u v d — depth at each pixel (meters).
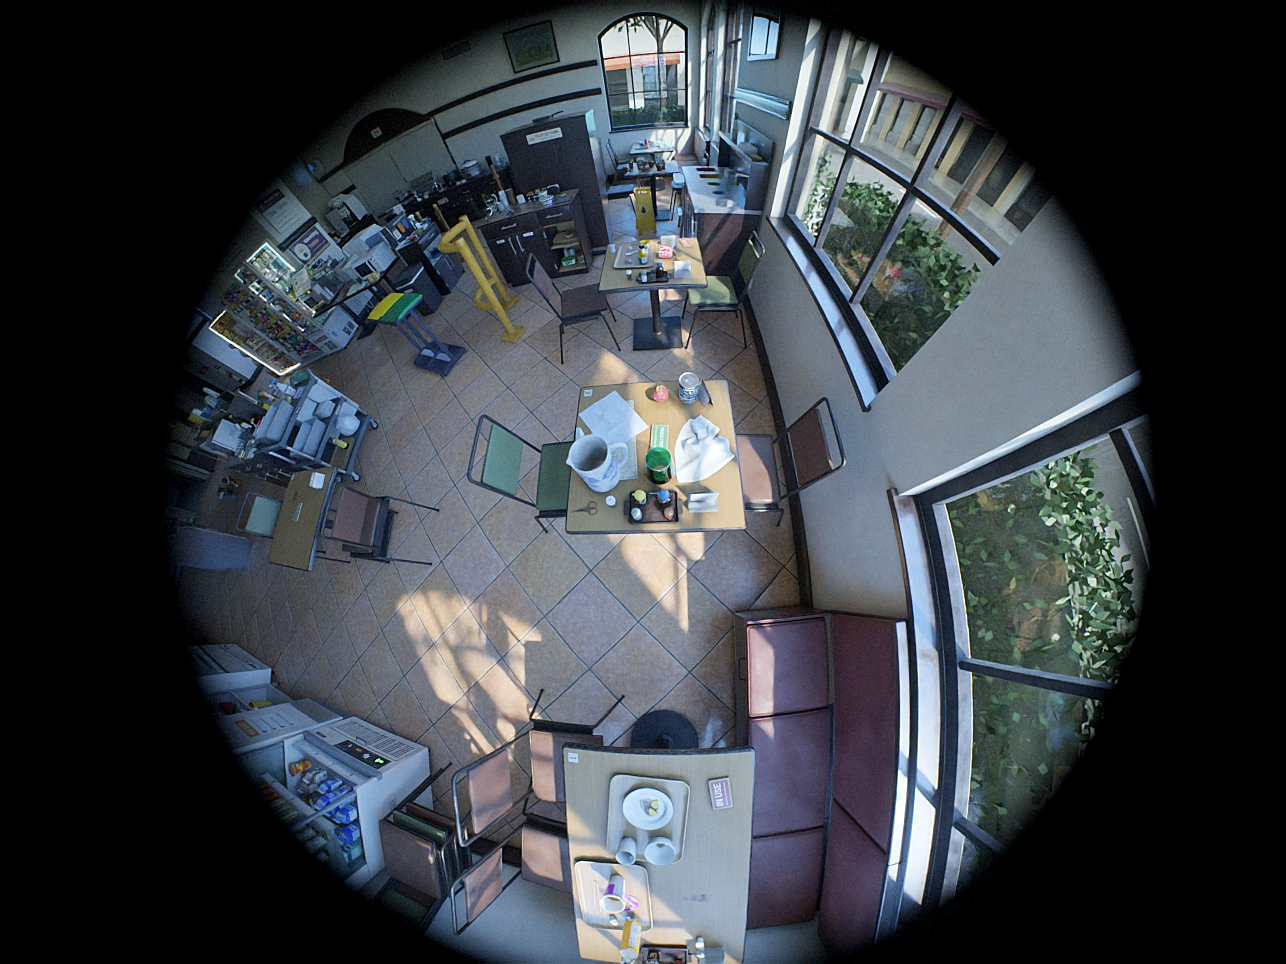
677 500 1.091
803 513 1.621
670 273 1.609
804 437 1.194
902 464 0.795
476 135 2.843
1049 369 0.297
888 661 0.736
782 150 1.092
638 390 1.290
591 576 1.732
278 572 1.857
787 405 1.773
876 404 0.904
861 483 1.041
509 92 2.316
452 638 1.629
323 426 1.738
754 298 2.156
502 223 2.065
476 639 1.625
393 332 2.906
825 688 1.063
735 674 1.413
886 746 0.646
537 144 1.660
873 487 0.962
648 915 0.552
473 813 0.662
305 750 0.853
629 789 0.762
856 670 0.885
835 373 1.161
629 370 2.238
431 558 1.825
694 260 1.656
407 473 2.090
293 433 1.689
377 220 3.695
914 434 0.729
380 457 2.184
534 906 0.748
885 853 0.482
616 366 2.262
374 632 1.646
